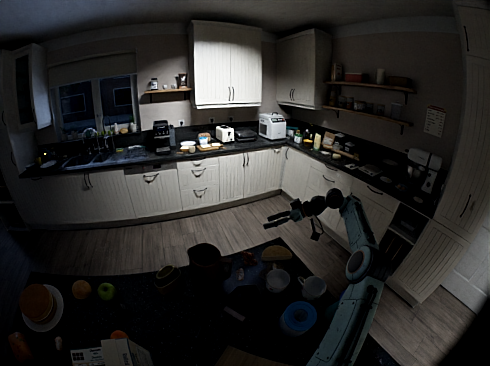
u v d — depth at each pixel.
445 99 0.689
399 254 1.007
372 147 1.598
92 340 0.257
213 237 1.901
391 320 0.531
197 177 2.063
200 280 0.497
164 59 2.086
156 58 2.048
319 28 1.926
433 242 0.544
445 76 0.634
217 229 2.029
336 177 1.589
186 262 1.553
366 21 1.296
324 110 2.274
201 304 0.478
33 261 1.069
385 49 1.204
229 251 1.696
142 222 2.072
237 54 2.009
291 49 2.216
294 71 2.263
